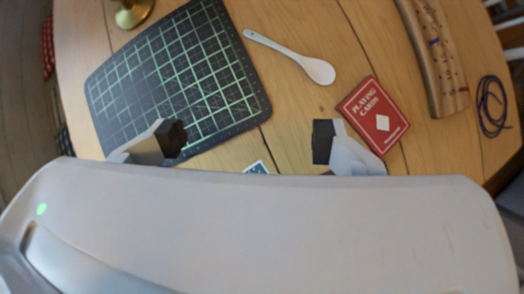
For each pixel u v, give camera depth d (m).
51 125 0.700
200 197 0.056
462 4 0.224
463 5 0.224
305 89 0.271
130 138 0.296
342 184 0.057
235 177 0.062
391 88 0.261
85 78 0.294
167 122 0.108
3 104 0.418
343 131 0.091
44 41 0.568
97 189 0.059
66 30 0.285
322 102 0.272
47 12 0.596
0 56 0.381
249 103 0.276
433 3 0.216
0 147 0.385
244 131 0.282
